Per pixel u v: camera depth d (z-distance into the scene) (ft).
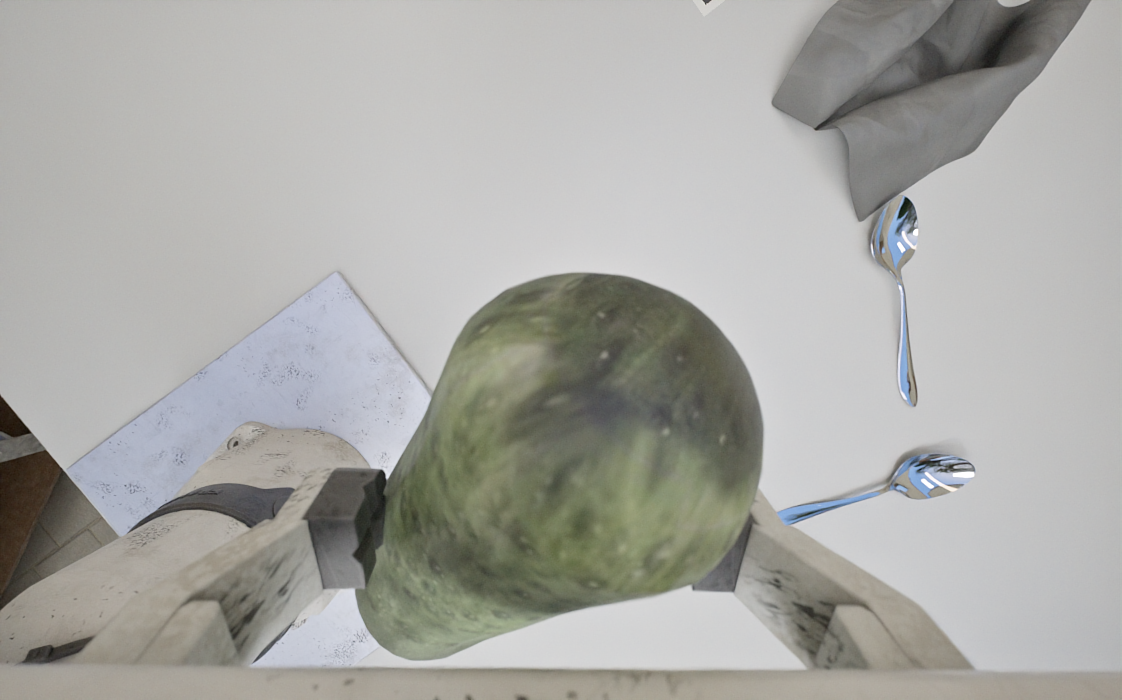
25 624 0.637
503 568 0.214
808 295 1.436
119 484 1.371
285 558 0.255
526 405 0.181
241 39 1.335
